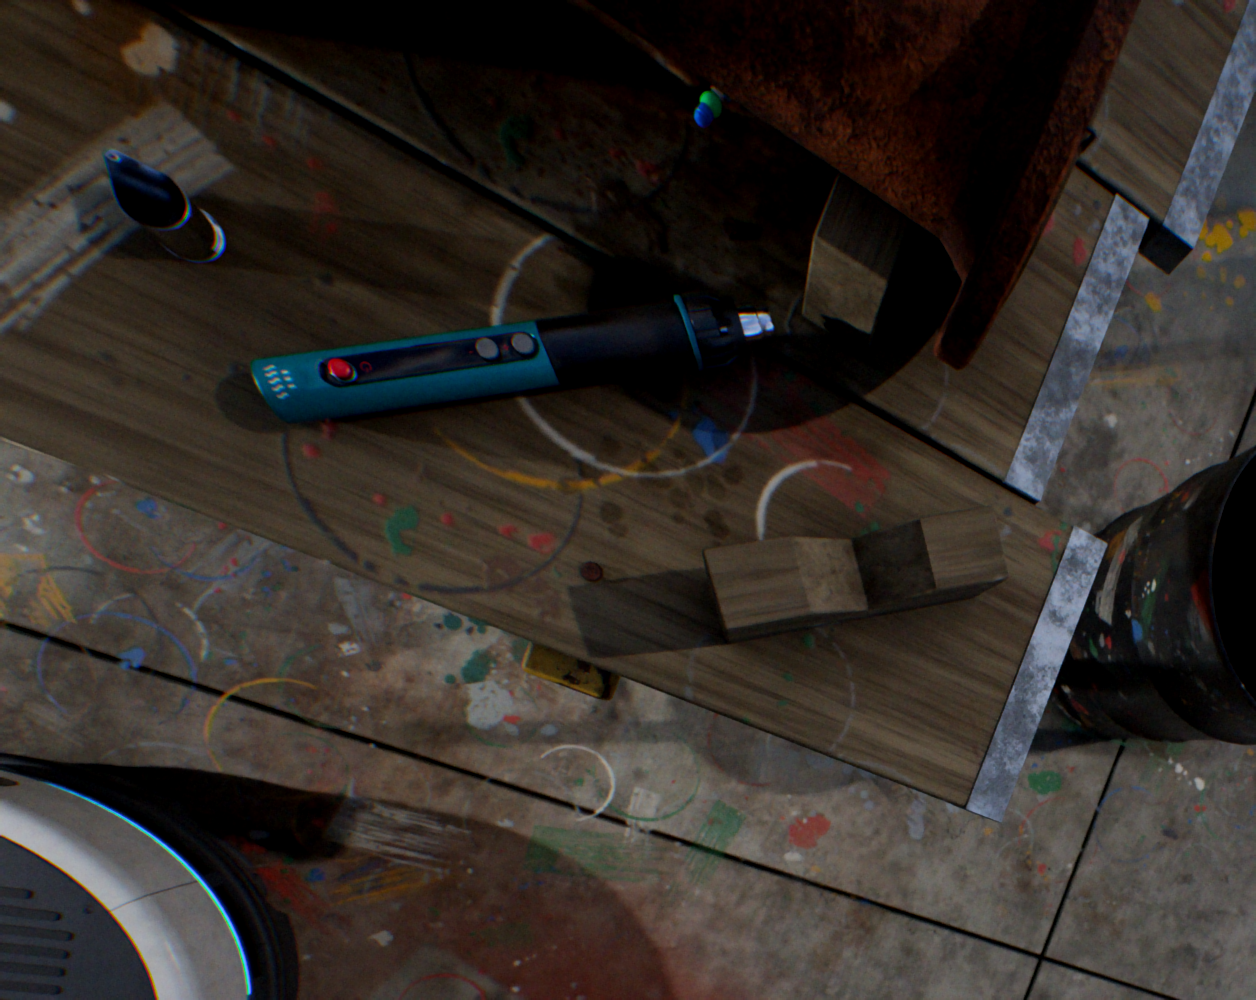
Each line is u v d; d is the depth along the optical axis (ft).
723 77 1.273
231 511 1.406
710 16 1.186
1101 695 3.940
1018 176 1.181
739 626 1.469
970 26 1.209
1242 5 1.982
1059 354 1.907
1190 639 2.973
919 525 1.568
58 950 2.580
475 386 1.446
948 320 1.496
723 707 1.727
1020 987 4.761
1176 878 5.068
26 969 2.558
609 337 1.482
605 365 1.506
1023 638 1.954
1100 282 1.925
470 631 3.590
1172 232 1.979
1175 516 3.104
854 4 1.171
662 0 1.181
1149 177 1.941
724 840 4.068
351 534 1.469
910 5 1.182
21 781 2.671
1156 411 4.682
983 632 1.916
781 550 1.480
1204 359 4.758
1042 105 1.235
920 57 1.212
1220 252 4.718
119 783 2.989
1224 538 4.268
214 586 3.263
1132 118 1.911
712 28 1.199
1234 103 2.000
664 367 1.564
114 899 2.617
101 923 2.614
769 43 1.202
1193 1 1.934
